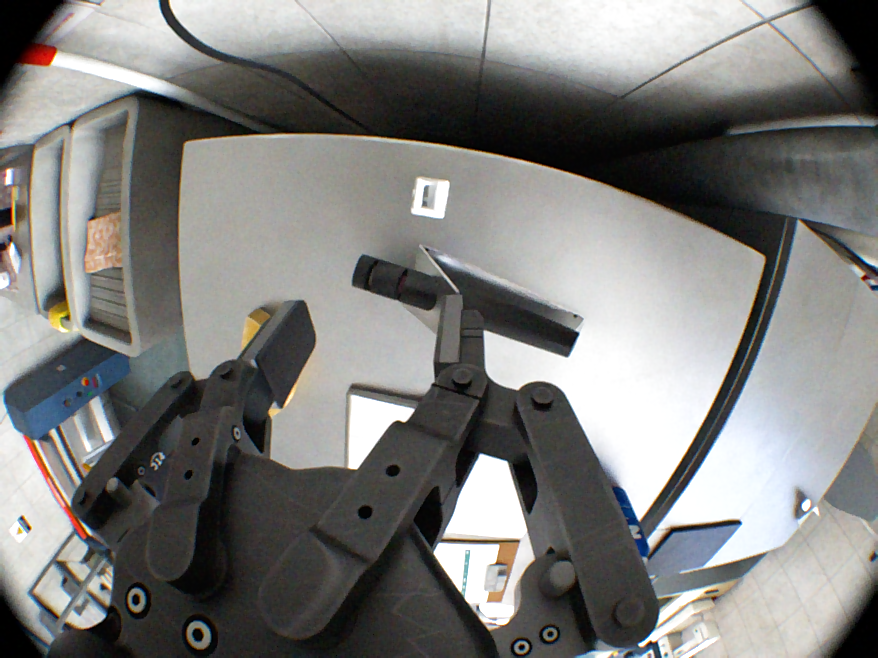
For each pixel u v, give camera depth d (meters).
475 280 0.309
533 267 0.303
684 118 0.320
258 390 0.095
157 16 0.159
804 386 0.318
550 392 0.072
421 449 0.059
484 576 0.491
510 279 0.309
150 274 0.574
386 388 0.364
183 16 0.181
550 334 0.264
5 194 0.421
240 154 0.278
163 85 0.300
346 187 0.288
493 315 0.262
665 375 0.332
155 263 0.583
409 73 0.442
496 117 0.631
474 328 0.105
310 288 0.328
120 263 0.566
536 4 0.197
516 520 0.414
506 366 0.343
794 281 0.267
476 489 0.394
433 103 0.602
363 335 0.342
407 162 0.276
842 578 0.406
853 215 0.109
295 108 0.704
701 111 0.276
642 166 0.466
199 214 0.303
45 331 1.182
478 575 0.491
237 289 0.334
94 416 1.618
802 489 0.406
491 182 0.278
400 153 0.273
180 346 1.631
